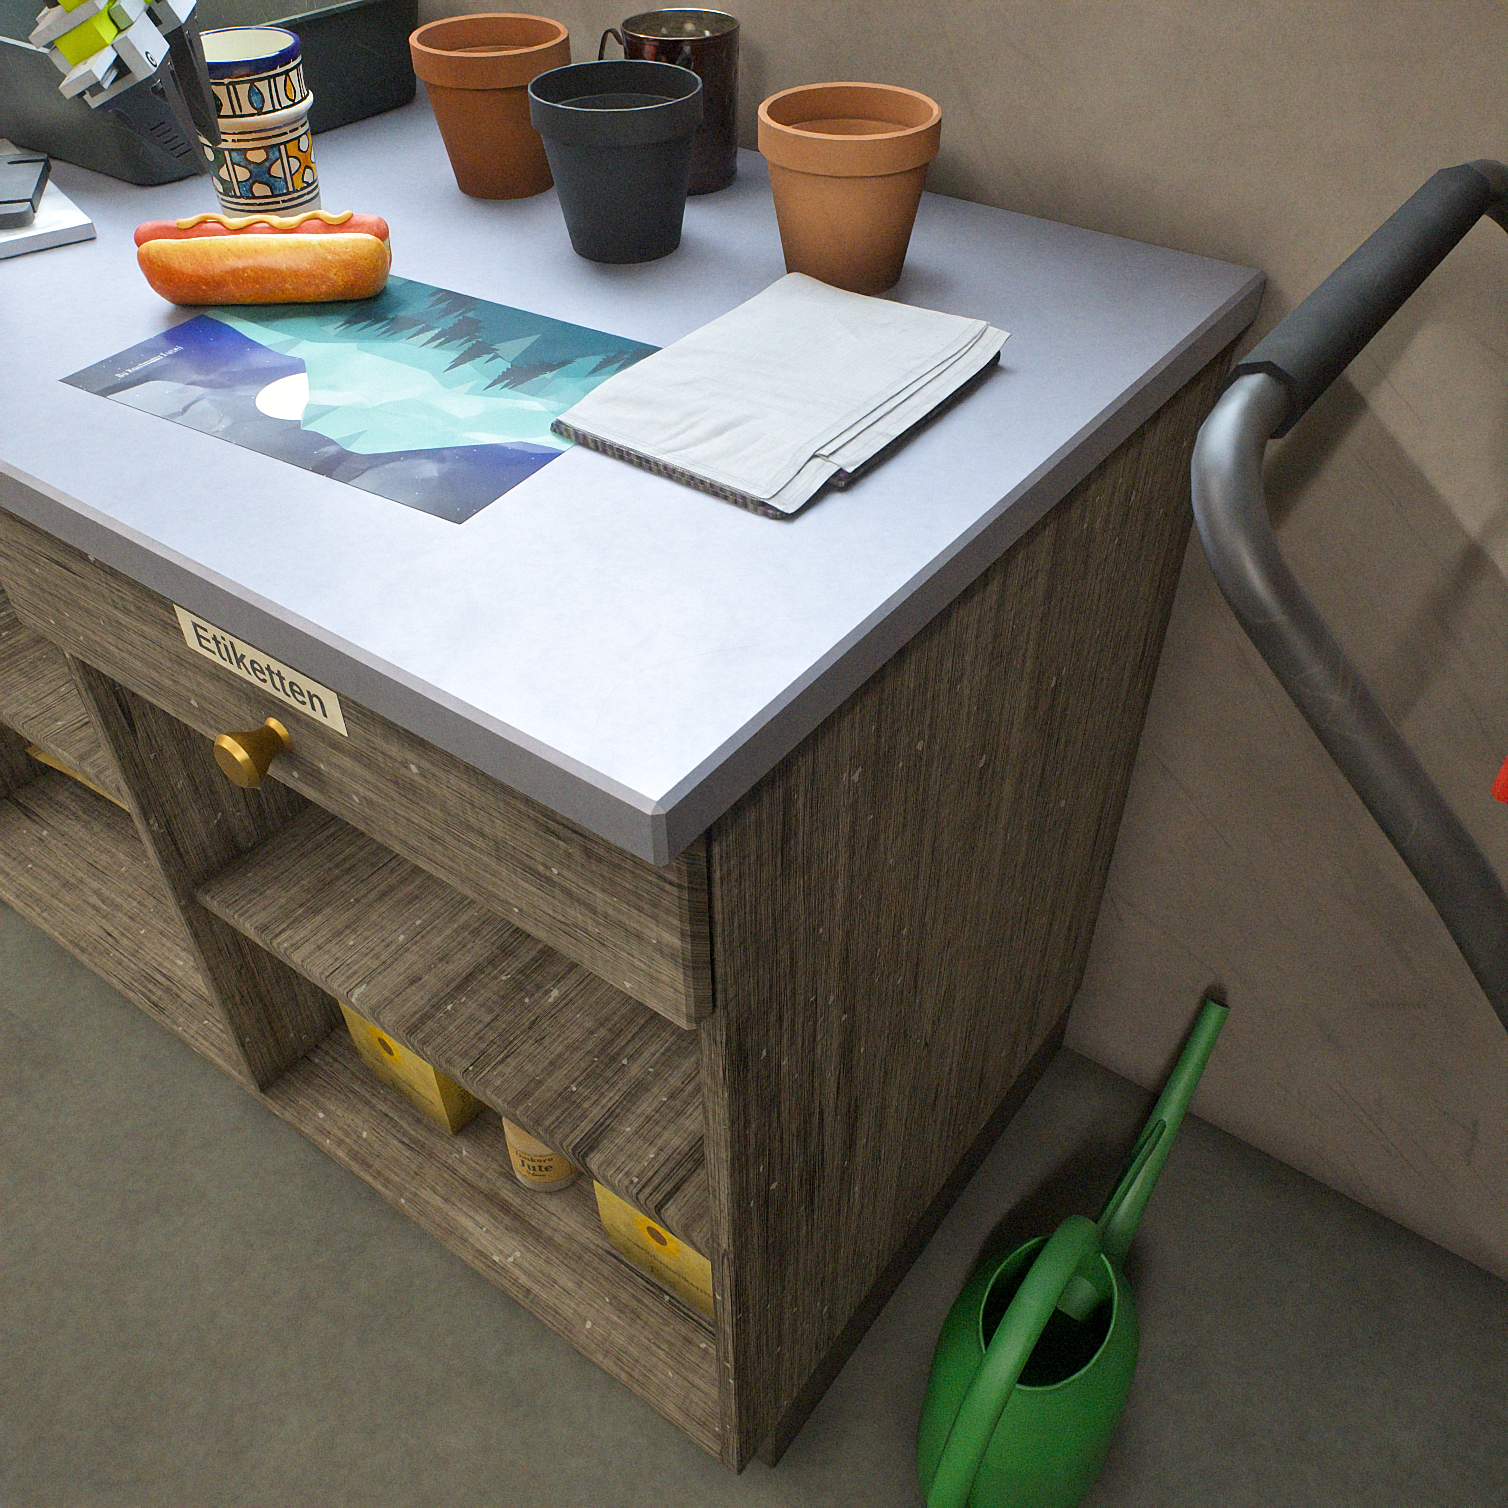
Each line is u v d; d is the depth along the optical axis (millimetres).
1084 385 755
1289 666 425
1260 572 418
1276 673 432
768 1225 836
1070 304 838
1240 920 1195
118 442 713
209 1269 1254
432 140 1082
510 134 945
